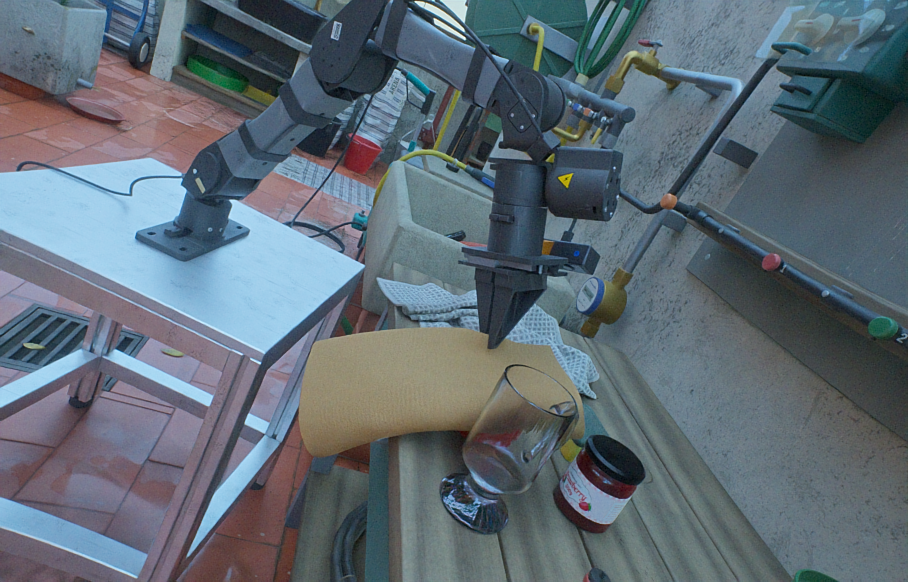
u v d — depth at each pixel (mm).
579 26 1995
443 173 1852
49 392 1130
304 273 977
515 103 623
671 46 1535
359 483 1206
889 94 828
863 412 741
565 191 611
